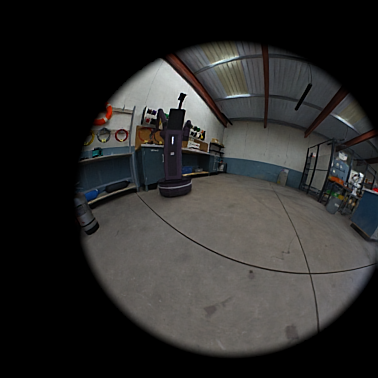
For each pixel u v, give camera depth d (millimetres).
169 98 861
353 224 601
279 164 3816
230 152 4474
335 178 1362
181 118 664
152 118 811
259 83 1067
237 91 1585
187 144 2252
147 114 703
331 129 1399
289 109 1783
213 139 3266
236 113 2975
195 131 2322
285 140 3206
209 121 2697
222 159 4791
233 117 3322
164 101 820
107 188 415
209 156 2766
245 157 4312
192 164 2845
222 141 4327
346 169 1185
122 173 768
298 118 2030
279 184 3671
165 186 917
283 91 1089
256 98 1785
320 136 2245
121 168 718
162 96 679
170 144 754
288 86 819
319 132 2065
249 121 3402
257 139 3706
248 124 3496
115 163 560
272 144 3546
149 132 992
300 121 2131
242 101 2088
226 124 3827
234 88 1442
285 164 3693
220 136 3944
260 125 3322
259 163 4177
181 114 633
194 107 1702
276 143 3449
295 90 846
